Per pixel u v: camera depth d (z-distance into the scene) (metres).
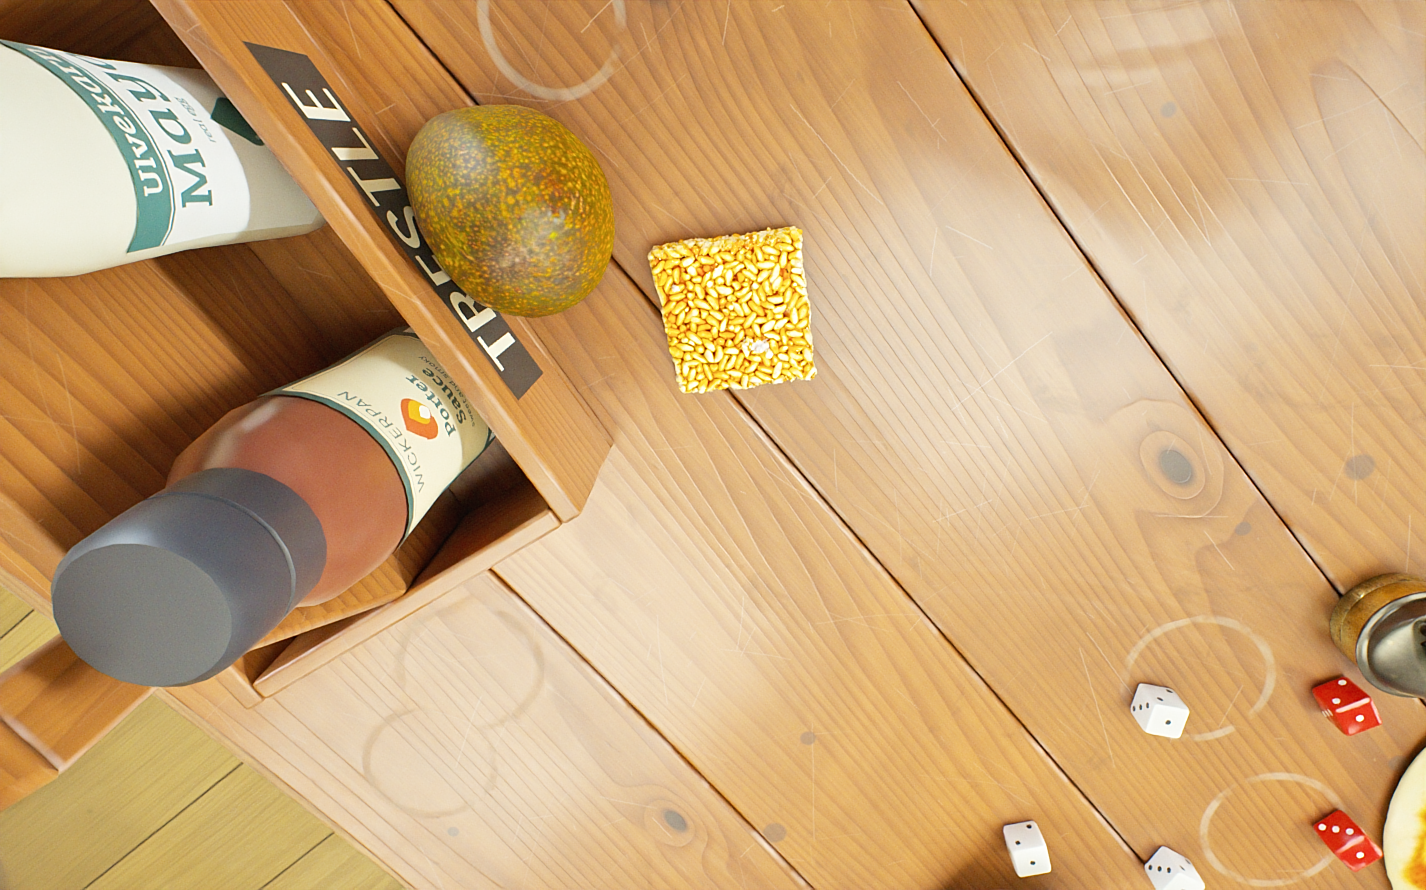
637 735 0.458
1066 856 0.480
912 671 0.445
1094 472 0.409
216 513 0.204
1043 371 0.393
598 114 0.360
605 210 0.317
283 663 0.349
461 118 0.307
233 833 1.411
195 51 0.276
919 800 0.470
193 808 1.396
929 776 0.465
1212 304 0.384
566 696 0.451
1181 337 0.388
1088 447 0.405
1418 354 0.390
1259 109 0.359
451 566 0.333
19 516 0.224
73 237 0.227
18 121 0.213
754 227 0.374
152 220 0.249
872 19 0.348
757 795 0.470
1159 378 0.394
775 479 0.411
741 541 0.422
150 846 1.417
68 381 0.256
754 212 0.372
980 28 0.349
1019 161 0.367
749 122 0.360
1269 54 0.353
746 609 0.434
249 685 0.349
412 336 0.340
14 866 1.427
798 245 0.360
